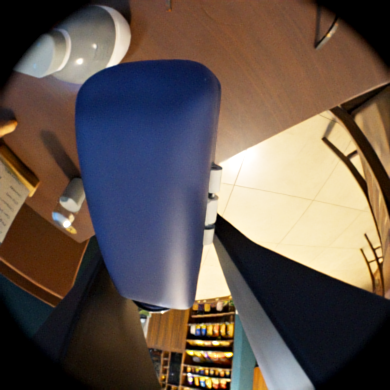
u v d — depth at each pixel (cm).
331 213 142.1
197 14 12.6
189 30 13.9
